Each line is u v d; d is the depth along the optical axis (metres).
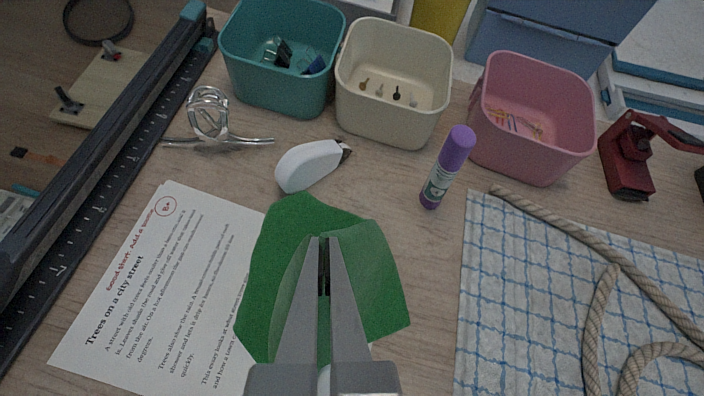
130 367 0.231
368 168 0.333
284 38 0.395
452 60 0.336
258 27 0.381
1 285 0.217
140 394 0.224
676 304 0.301
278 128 0.343
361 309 0.246
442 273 0.291
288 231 0.280
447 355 0.260
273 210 0.283
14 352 0.225
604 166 0.368
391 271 0.267
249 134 0.335
